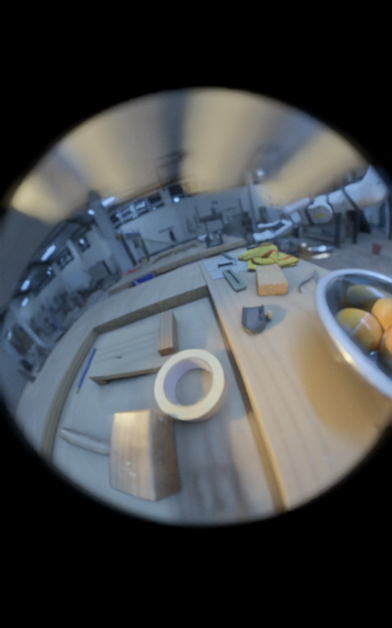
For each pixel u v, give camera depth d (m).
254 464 0.082
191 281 0.445
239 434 0.119
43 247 4.849
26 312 6.780
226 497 0.052
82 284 8.791
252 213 7.889
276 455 0.065
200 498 0.055
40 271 6.866
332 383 0.093
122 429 0.107
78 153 0.328
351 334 0.091
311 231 2.936
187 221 7.700
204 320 0.325
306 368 0.122
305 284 0.244
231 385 0.179
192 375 0.212
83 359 0.329
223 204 7.393
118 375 0.218
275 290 0.243
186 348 0.268
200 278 0.442
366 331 0.076
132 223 7.227
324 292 0.113
